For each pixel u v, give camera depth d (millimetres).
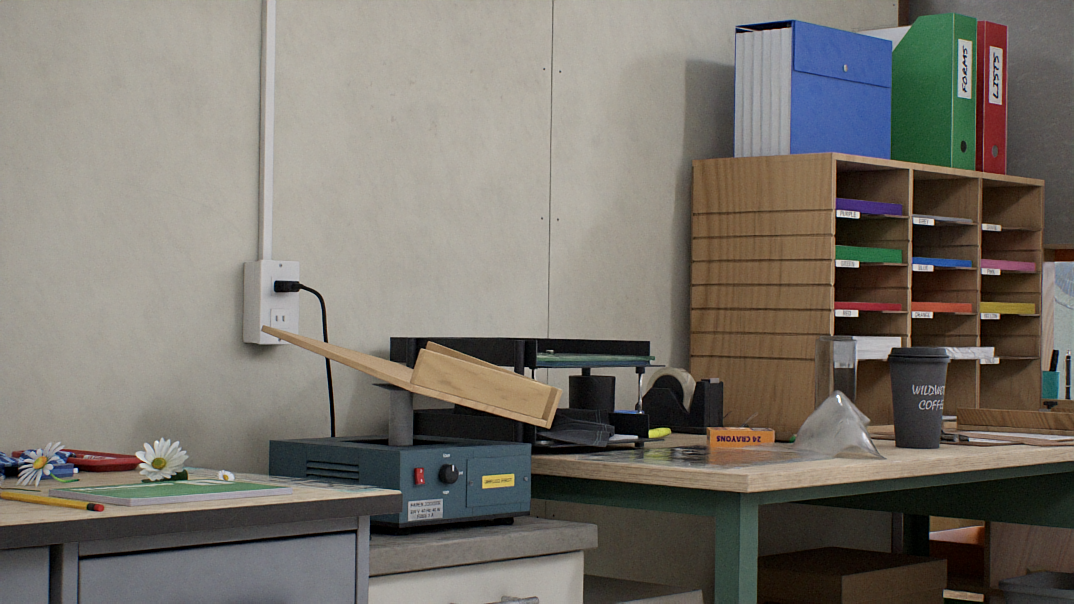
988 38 3721
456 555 2349
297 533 2052
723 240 3401
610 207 3338
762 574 3465
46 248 2494
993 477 2977
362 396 2908
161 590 1921
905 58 3690
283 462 2508
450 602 2371
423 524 2390
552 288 3227
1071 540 4253
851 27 3898
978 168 3715
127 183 2588
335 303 2866
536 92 3194
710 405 3237
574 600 2543
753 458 2612
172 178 2643
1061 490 3249
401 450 2371
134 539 1896
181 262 2655
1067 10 3838
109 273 2567
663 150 3447
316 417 2840
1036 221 3806
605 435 2785
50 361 2500
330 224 2858
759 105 3393
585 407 3129
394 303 2956
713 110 3556
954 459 2802
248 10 2740
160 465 2174
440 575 2357
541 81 3203
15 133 2459
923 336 3696
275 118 2778
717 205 3411
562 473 2633
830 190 3251
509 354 2734
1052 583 3669
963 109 3652
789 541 3746
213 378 2698
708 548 3552
